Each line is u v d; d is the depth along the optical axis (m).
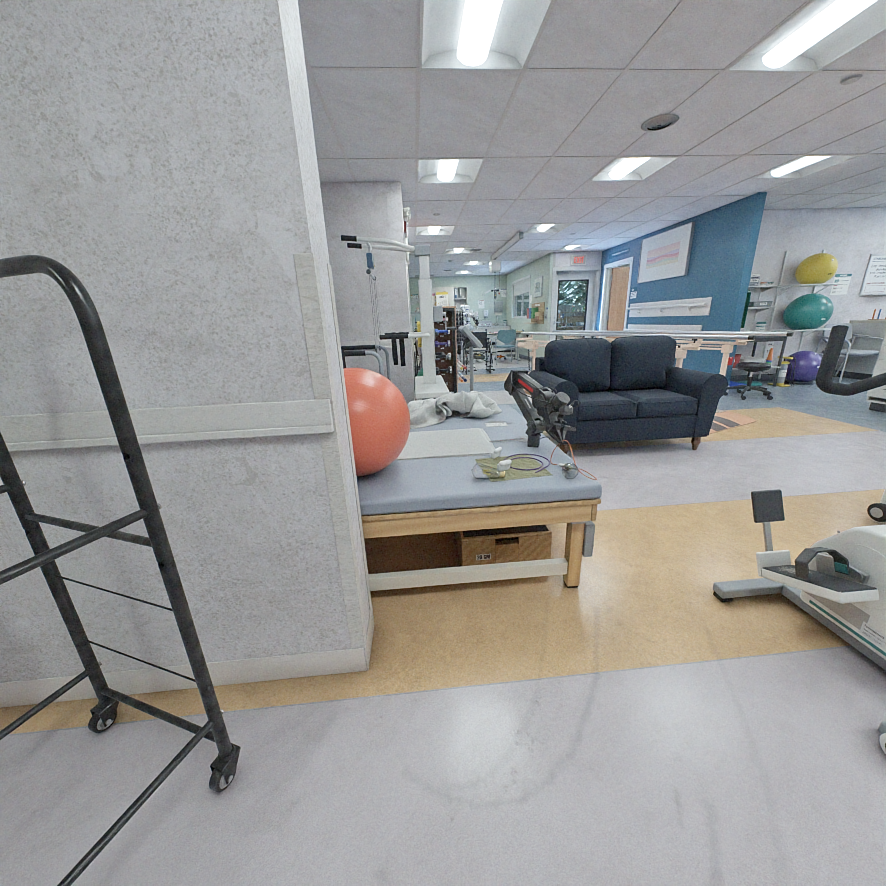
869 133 3.139
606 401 3.024
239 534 1.091
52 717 1.166
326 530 1.111
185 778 0.993
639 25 1.863
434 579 1.567
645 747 1.023
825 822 0.861
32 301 0.868
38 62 0.744
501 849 0.837
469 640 1.387
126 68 0.758
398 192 3.820
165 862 0.838
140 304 0.889
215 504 1.057
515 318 11.511
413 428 2.259
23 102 0.760
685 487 2.526
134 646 1.178
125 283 0.873
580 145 3.153
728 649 1.309
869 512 2.047
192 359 0.935
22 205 0.812
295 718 1.135
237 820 0.904
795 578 1.263
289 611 1.187
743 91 2.464
